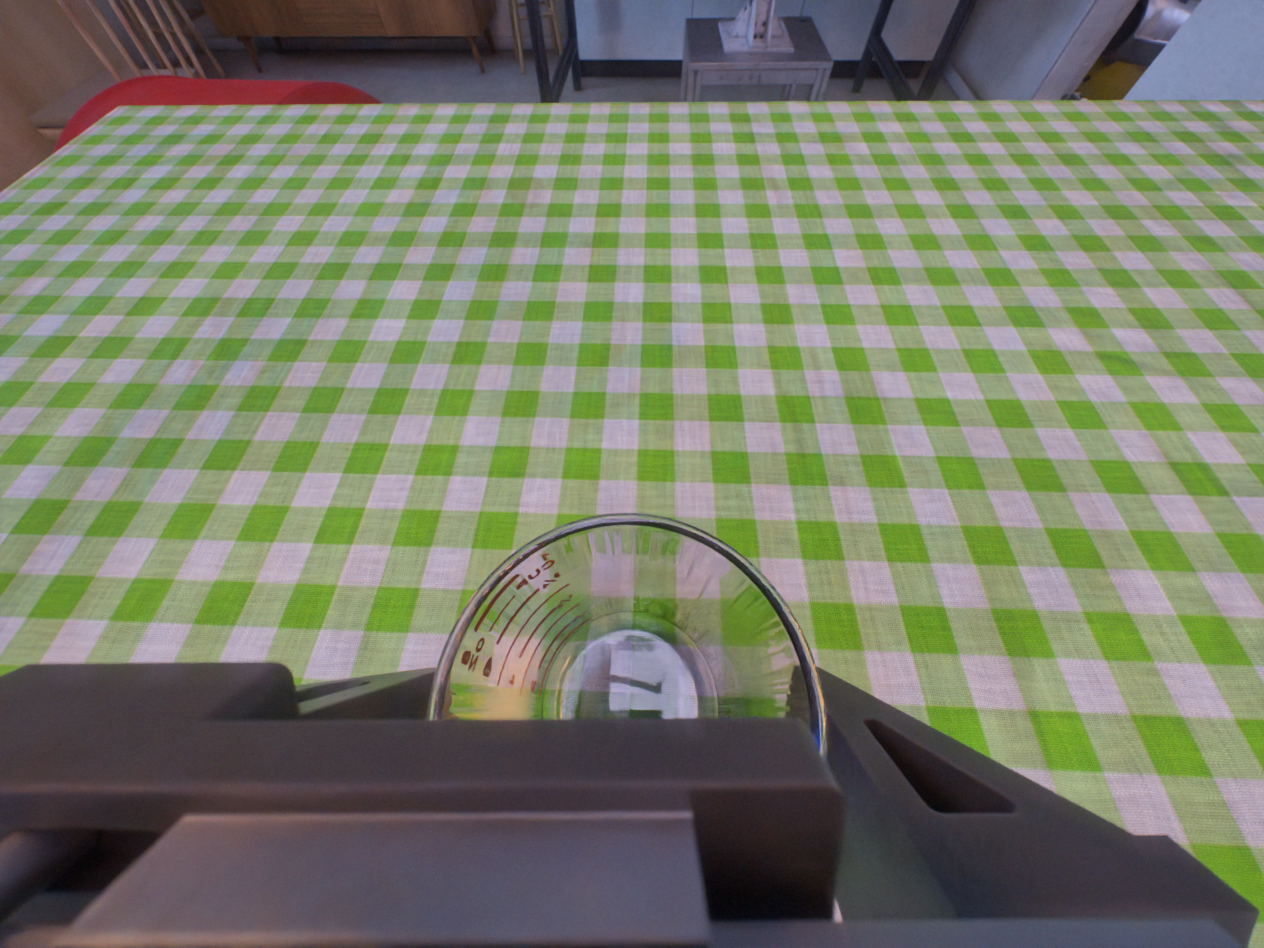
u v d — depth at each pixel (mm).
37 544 183
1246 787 135
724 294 252
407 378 225
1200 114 348
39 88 1365
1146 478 189
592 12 2159
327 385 224
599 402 215
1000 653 155
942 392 214
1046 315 239
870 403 211
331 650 160
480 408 214
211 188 321
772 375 221
